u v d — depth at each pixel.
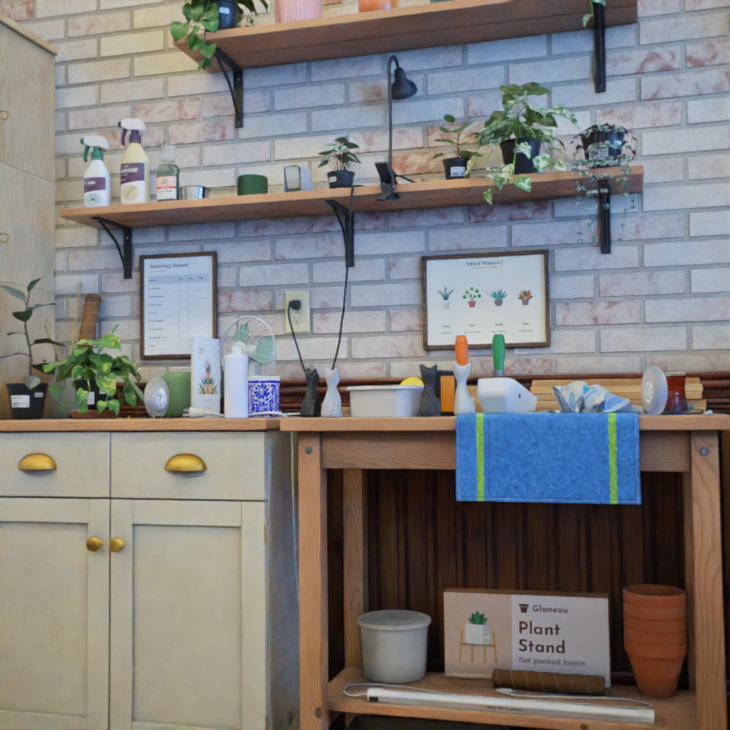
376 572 2.433
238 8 2.444
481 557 2.358
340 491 2.465
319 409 2.146
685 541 2.131
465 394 1.984
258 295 2.560
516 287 2.365
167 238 2.644
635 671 2.082
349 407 2.263
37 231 2.605
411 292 2.445
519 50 2.393
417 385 2.035
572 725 1.915
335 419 1.989
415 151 2.459
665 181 2.285
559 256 2.346
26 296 2.551
